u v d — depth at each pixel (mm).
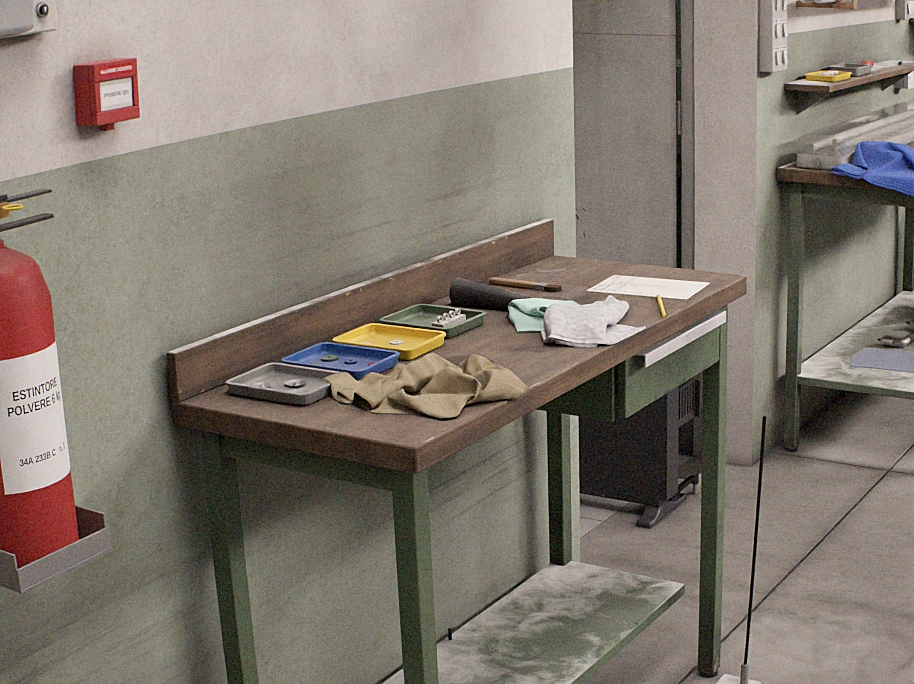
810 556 3946
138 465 2291
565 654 3008
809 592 3730
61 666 2184
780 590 3747
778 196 4533
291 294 2574
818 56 4704
